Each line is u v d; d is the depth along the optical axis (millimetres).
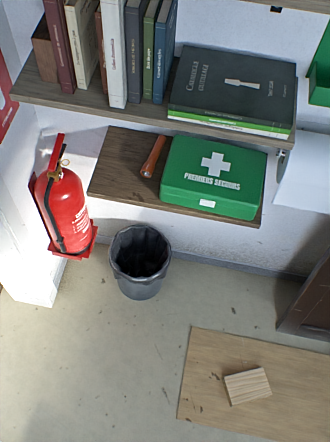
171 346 1870
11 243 1372
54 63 961
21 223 1393
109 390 1772
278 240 1761
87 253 1739
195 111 938
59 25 843
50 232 1616
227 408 1746
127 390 1774
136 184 1244
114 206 1786
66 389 1767
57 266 1943
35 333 1874
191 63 998
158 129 1328
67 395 1756
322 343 1902
